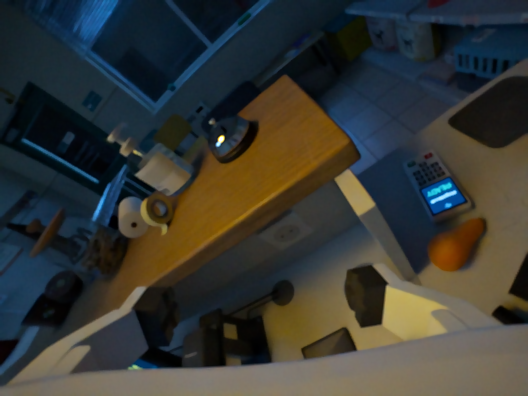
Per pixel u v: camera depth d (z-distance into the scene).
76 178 2.937
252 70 2.529
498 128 0.430
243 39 2.287
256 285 0.641
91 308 0.469
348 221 0.537
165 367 0.444
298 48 2.147
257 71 2.410
